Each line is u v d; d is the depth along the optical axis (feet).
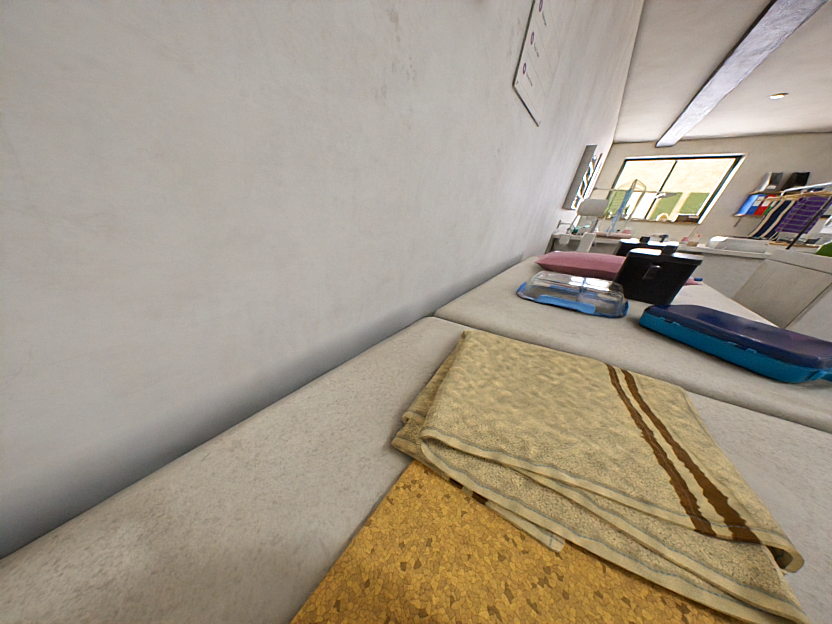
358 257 1.132
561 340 1.448
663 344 1.469
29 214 0.436
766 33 4.916
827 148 10.323
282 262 0.847
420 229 1.458
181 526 0.534
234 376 0.862
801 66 6.267
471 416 0.733
